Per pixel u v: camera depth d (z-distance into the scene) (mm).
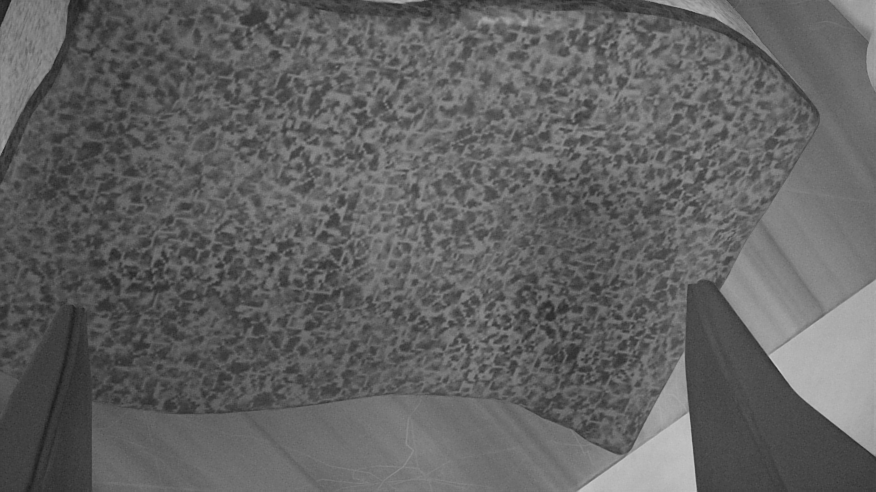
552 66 315
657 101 323
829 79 365
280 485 376
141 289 314
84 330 277
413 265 326
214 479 371
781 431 250
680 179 332
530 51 313
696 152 330
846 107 369
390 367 335
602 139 323
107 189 304
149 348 320
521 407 383
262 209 313
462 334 336
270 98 304
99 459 362
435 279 329
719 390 264
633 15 315
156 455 365
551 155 323
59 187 302
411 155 317
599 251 335
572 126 321
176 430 363
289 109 306
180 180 307
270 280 319
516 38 311
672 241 338
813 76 363
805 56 361
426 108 313
